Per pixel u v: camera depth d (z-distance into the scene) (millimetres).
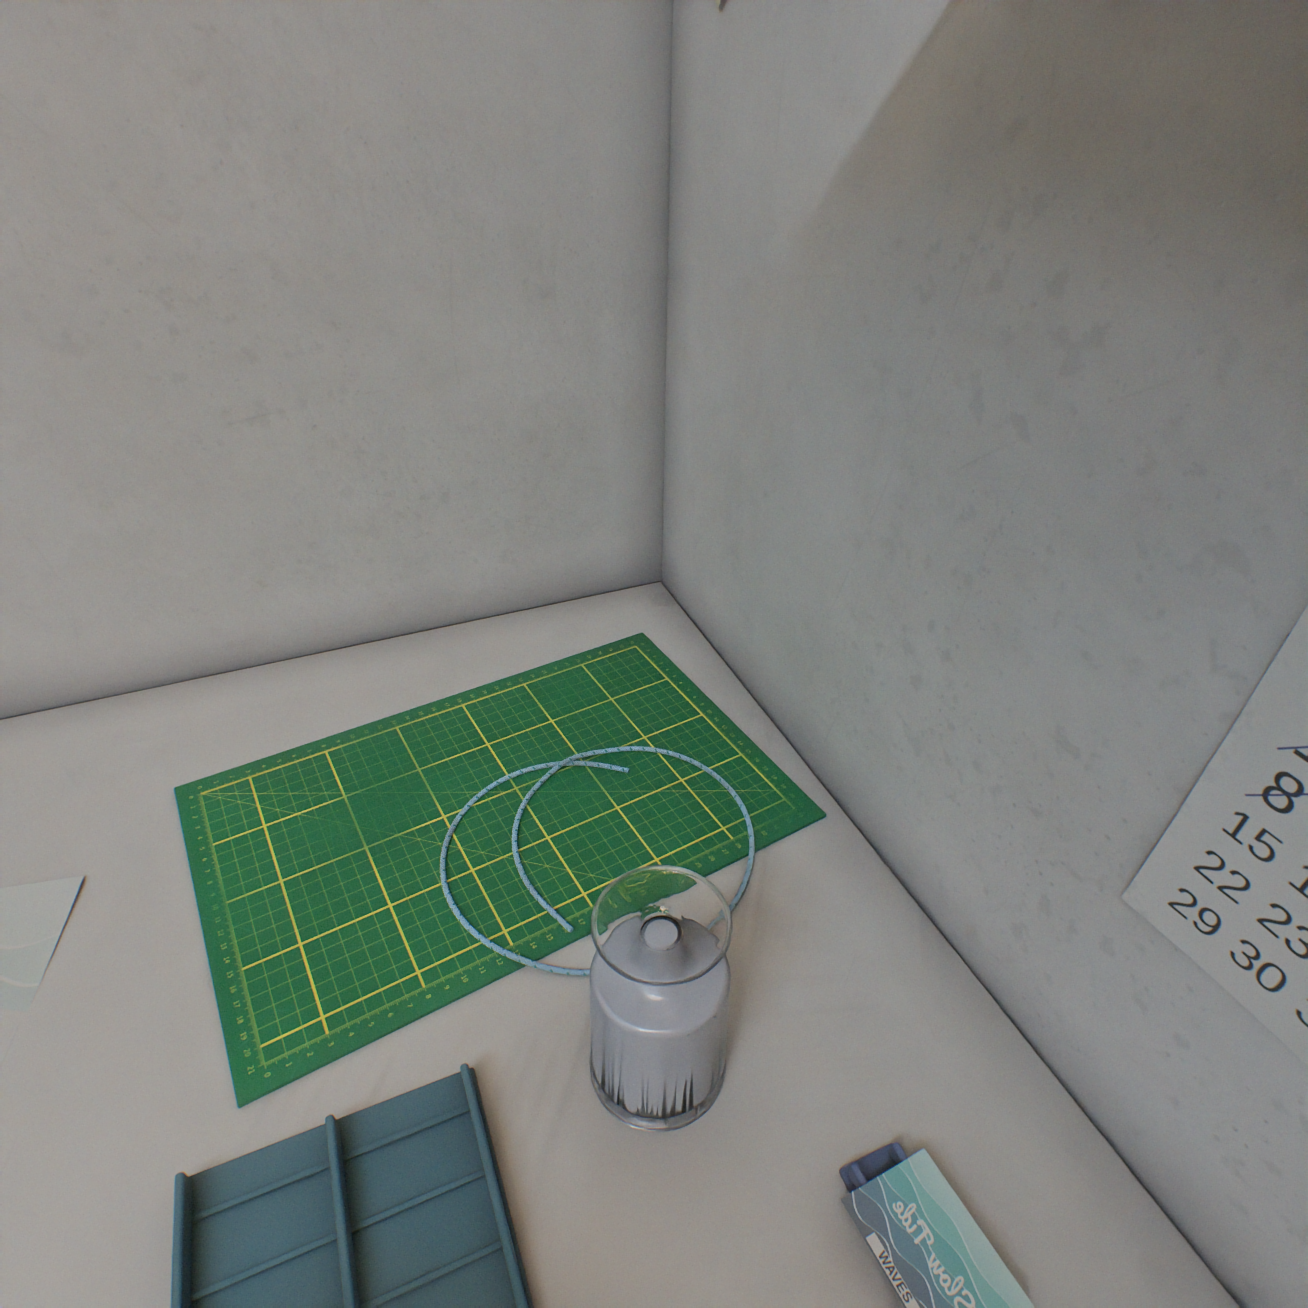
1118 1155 378
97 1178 361
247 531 592
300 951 448
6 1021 416
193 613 612
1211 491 267
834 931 469
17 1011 421
